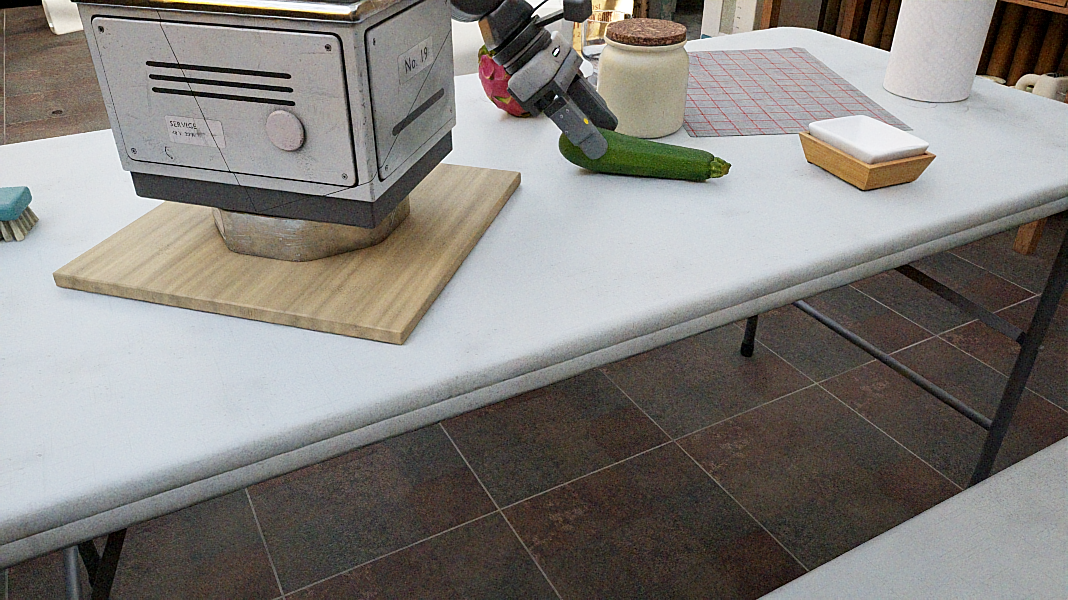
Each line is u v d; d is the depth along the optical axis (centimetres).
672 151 94.8
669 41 102.1
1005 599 82.3
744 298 77.1
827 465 161.8
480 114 116.3
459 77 131.5
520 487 156.5
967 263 231.7
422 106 74.9
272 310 69.3
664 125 106.9
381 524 148.5
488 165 100.4
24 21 475.2
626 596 135.3
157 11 65.2
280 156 68.7
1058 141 107.7
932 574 84.9
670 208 90.0
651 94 104.1
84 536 54.8
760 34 155.5
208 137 69.7
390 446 166.2
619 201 91.6
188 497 57.3
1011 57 278.9
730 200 91.8
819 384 184.0
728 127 111.5
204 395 61.9
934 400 179.2
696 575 138.9
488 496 154.5
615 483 157.4
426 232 81.5
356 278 73.7
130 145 72.5
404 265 75.8
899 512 151.2
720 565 140.7
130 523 56.1
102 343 67.7
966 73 119.2
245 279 73.5
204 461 56.7
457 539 145.5
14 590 136.0
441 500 153.6
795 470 160.6
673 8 466.0
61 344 67.6
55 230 85.2
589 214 88.7
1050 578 84.5
